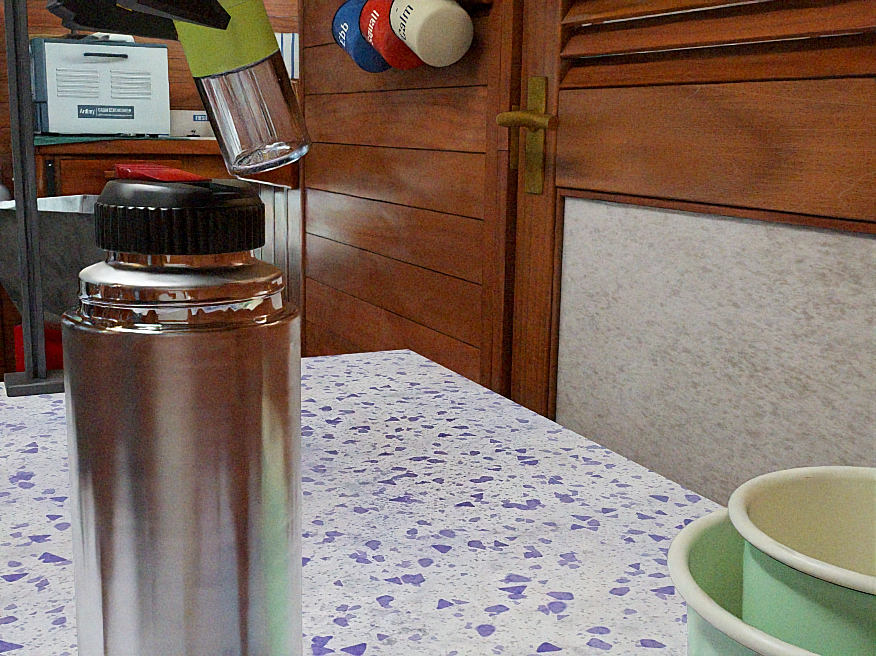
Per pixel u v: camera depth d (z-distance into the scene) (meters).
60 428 0.936
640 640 0.567
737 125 0.944
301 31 1.969
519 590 0.626
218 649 0.350
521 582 0.637
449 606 0.603
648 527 0.729
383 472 0.834
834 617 0.391
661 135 1.042
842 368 0.865
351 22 1.499
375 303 1.740
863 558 0.499
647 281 1.094
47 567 0.646
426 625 0.580
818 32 0.854
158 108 3.383
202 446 0.335
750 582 0.435
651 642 0.565
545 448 0.904
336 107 1.843
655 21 1.070
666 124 1.033
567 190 1.207
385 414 1.001
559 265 1.237
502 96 1.295
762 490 0.474
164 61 3.365
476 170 1.391
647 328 1.099
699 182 0.995
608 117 1.120
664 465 1.089
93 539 0.346
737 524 0.428
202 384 0.331
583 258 1.198
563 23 1.188
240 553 0.348
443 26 1.302
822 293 0.879
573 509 0.761
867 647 0.384
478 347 1.419
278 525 0.359
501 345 1.341
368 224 1.746
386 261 1.686
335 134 1.856
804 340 0.901
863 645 0.385
